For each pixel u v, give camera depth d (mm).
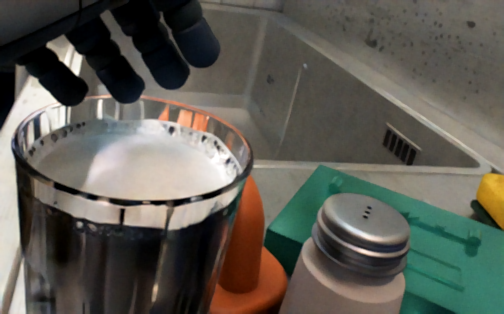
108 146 191
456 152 597
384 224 195
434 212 377
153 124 207
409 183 486
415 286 288
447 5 727
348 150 844
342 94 886
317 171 413
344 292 191
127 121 207
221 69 1355
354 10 998
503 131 609
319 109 968
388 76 862
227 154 188
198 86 1357
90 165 175
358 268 189
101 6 104
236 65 1361
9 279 280
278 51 1223
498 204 407
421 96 769
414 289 286
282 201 415
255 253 238
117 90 181
